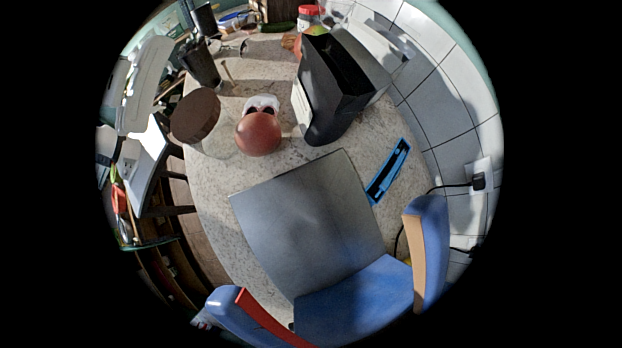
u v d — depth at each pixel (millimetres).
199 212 223
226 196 238
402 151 266
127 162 220
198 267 783
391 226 232
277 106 284
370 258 190
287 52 353
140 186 255
